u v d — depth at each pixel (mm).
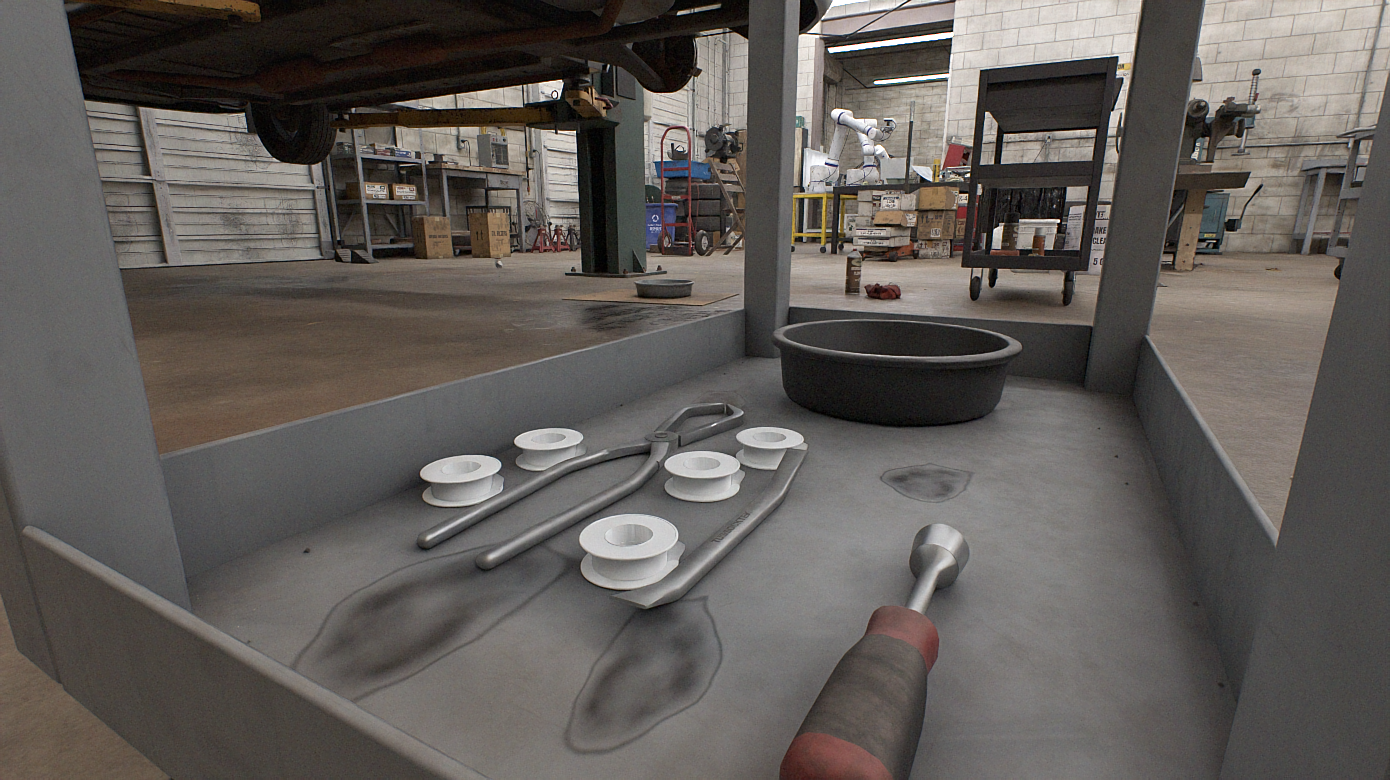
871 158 7647
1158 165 584
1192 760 201
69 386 231
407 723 217
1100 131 2304
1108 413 573
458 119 3656
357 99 3643
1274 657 82
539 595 292
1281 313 2302
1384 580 60
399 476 402
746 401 613
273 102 3834
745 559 324
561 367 522
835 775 162
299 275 4067
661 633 265
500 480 400
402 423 399
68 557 205
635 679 238
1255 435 966
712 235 8955
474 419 449
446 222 6029
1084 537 346
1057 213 4983
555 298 2773
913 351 696
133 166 4632
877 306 2496
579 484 417
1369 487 65
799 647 256
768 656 251
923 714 198
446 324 2052
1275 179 7200
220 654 161
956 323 734
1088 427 533
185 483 301
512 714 221
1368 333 69
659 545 304
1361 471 67
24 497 224
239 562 320
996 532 352
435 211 6891
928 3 10231
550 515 373
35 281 220
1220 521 275
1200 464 324
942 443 495
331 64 2637
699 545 338
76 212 227
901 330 698
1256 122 7174
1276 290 3114
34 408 223
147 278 3863
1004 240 3033
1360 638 62
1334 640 67
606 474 434
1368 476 65
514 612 279
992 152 8479
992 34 8198
